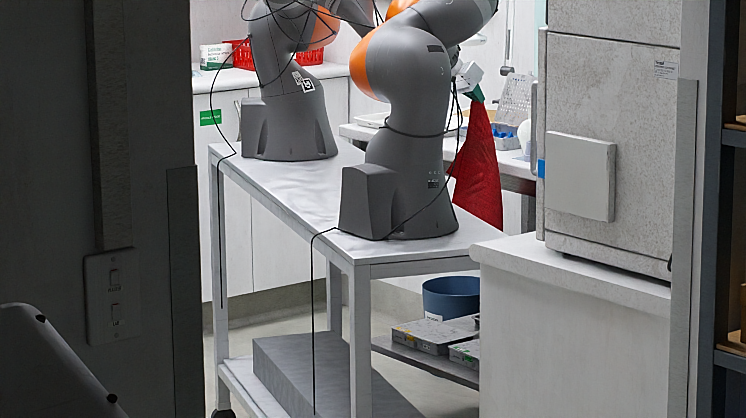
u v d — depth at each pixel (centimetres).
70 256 210.8
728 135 268.0
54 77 205.3
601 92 321.5
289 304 615.5
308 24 447.2
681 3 286.3
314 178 434.8
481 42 487.8
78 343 213.6
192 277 221.9
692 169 289.3
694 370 295.9
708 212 273.4
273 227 595.6
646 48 310.8
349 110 608.2
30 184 205.8
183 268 220.8
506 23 515.5
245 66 593.8
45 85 204.8
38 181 206.4
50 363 71.5
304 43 440.6
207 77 578.2
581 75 325.1
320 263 610.8
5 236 205.0
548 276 332.8
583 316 328.3
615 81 318.2
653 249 316.6
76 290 212.1
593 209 325.2
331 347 470.4
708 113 270.4
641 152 315.5
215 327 491.8
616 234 323.7
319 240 380.1
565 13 326.1
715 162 270.7
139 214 215.8
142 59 212.2
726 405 292.5
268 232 594.7
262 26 453.1
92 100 207.7
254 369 479.7
